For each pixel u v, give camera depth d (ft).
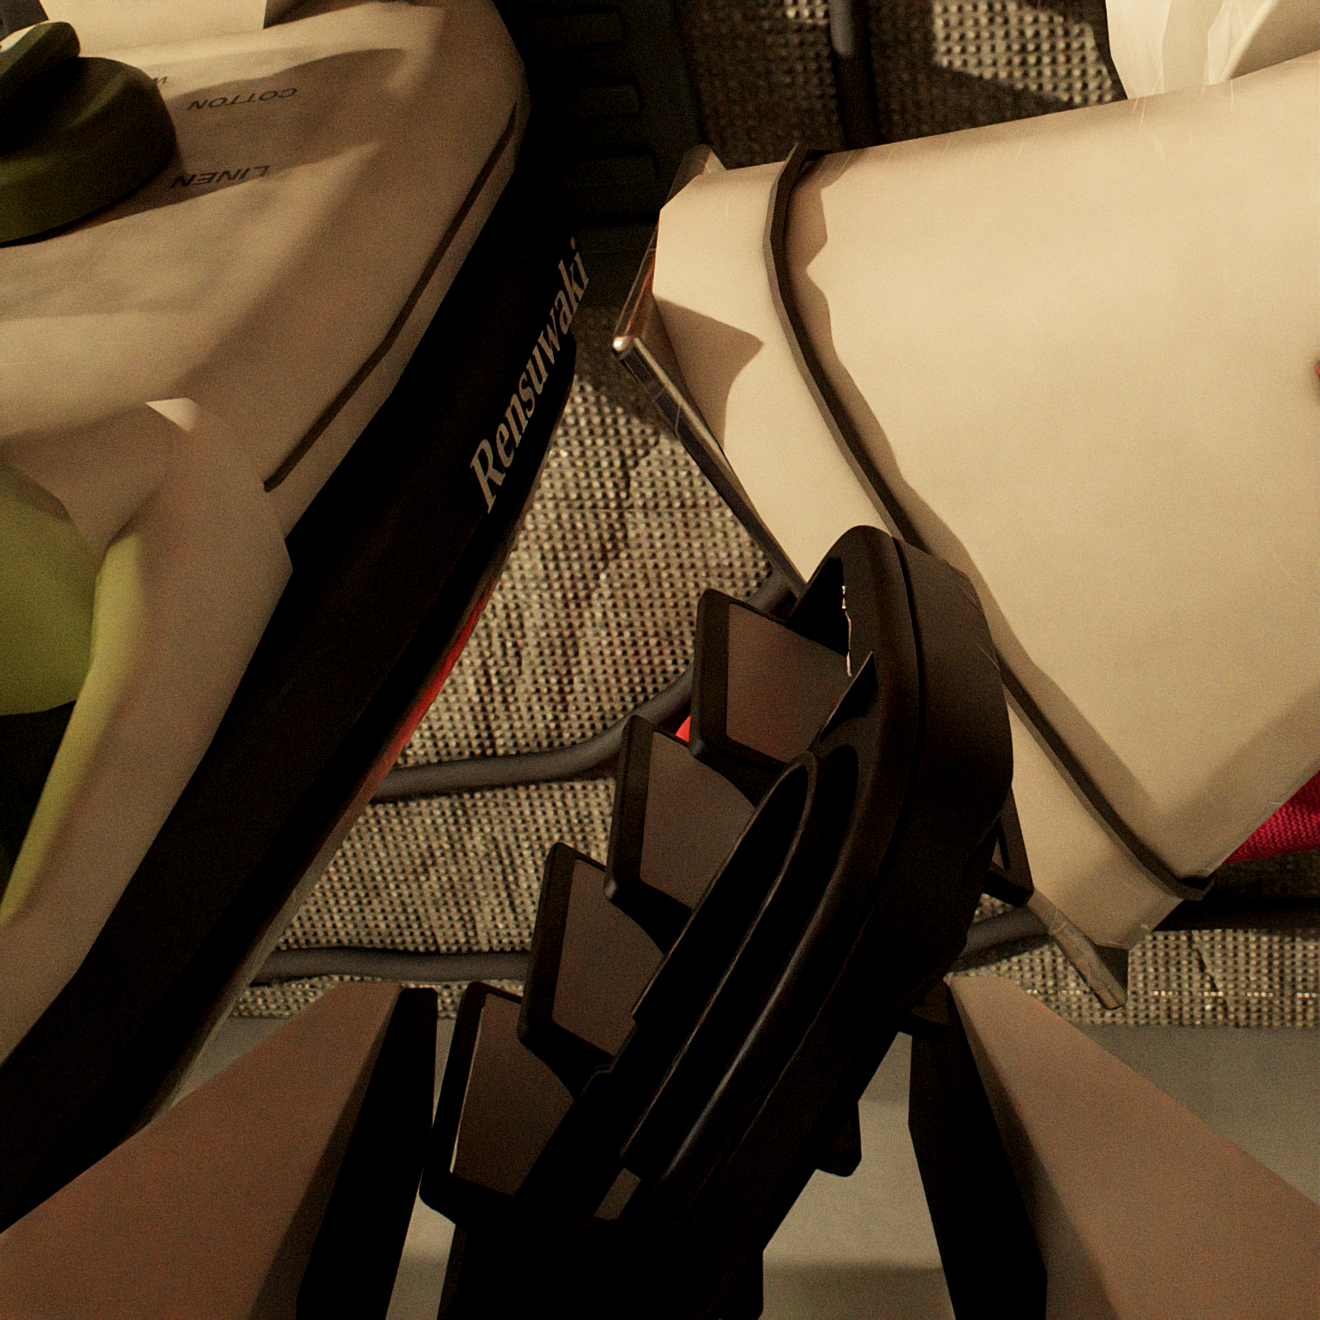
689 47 1.259
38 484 0.791
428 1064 0.367
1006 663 0.635
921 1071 0.377
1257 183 0.606
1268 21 0.688
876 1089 1.773
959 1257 0.325
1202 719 0.653
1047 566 0.621
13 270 0.950
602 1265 0.291
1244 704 0.652
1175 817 0.674
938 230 0.611
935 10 1.235
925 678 0.313
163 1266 0.254
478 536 1.015
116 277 0.928
